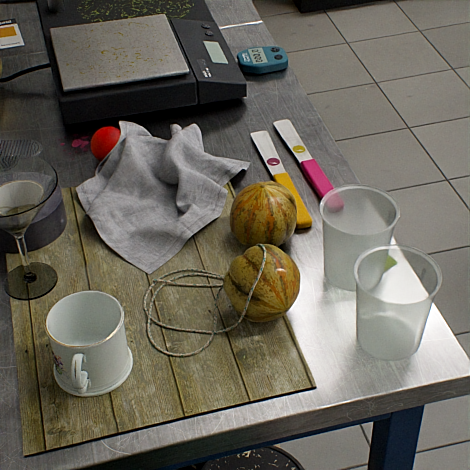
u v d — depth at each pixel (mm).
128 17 1667
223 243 1200
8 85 1517
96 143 1320
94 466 947
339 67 3256
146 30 1512
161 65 1425
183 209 1232
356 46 3368
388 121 2986
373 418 1074
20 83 1521
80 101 1386
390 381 1020
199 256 1181
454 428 2043
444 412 2076
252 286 1029
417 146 2874
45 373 1034
